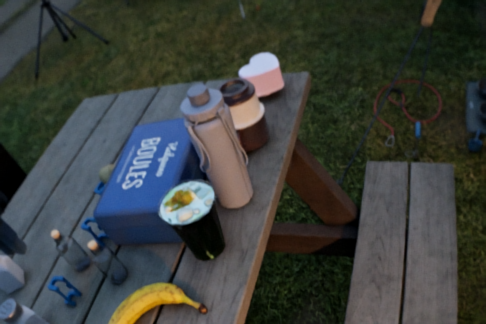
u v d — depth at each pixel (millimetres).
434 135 1715
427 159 1667
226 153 660
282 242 1180
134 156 795
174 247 759
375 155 1755
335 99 2052
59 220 909
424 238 965
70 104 2877
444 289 882
